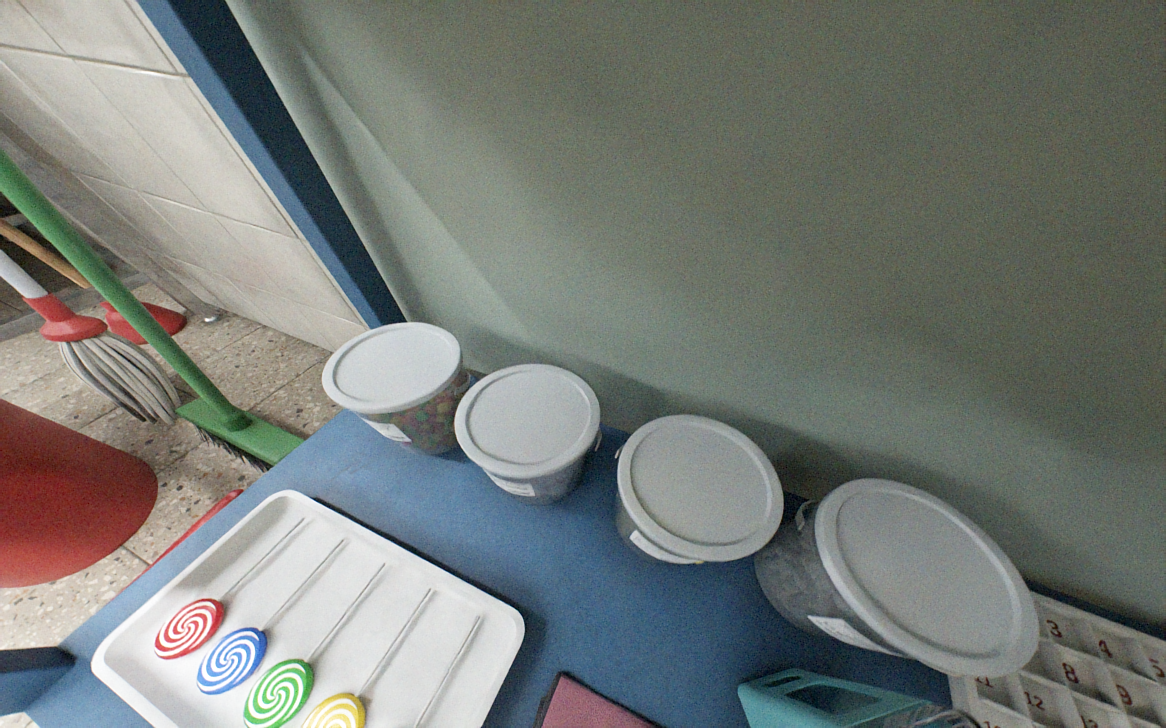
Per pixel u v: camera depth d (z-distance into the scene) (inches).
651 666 13.61
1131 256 7.34
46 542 18.91
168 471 25.73
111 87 16.25
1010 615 10.03
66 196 25.83
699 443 13.56
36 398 29.64
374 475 18.49
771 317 11.93
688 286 12.30
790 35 6.86
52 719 12.06
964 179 7.45
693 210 10.20
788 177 8.66
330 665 13.22
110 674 12.22
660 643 14.11
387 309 19.58
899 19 6.20
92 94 17.26
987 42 6.03
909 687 13.47
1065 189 6.98
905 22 6.20
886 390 12.35
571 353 18.43
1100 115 6.14
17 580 19.33
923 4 5.99
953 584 10.53
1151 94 5.79
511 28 8.56
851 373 12.38
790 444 16.95
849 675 13.65
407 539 16.41
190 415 24.17
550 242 13.25
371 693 12.74
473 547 16.28
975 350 10.08
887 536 11.42
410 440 17.23
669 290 12.76
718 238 10.55
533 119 10.02
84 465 20.67
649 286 12.98
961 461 13.47
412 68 10.27
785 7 6.61
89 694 12.51
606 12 7.66
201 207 21.90
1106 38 5.56
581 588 15.31
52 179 25.05
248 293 31.02
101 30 13.74
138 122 17.54
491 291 17.06
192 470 25.85
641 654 13.85
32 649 12.72
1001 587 10.52
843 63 6.86
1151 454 10.36
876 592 10.30
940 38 6.19
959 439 12.71
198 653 13.32
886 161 7.72
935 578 10.62
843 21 6.47
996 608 10.14
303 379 32.15
